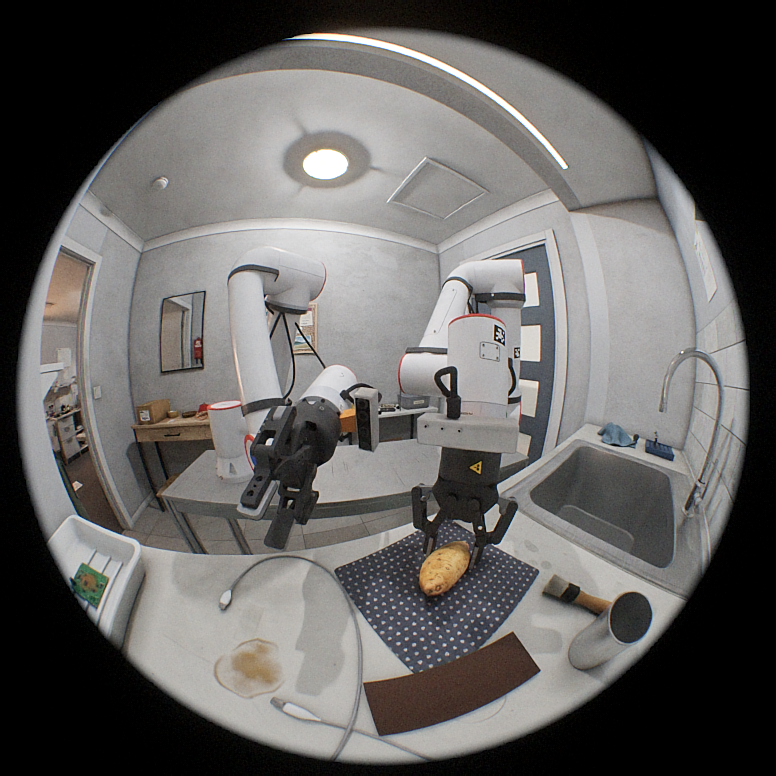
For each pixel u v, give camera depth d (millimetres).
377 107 334
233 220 1089
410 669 82
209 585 138
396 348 1983
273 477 152
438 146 596
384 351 1940
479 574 199
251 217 1137
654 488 229
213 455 604
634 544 210
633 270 371
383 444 802
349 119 408
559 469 449
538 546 219
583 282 773
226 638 76
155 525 798
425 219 1435
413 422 2183
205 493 394
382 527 1355
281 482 206
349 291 1713
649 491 246
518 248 1139
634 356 485
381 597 180
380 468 620
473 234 1487
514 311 486
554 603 113
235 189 744
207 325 1275
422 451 735
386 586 197
